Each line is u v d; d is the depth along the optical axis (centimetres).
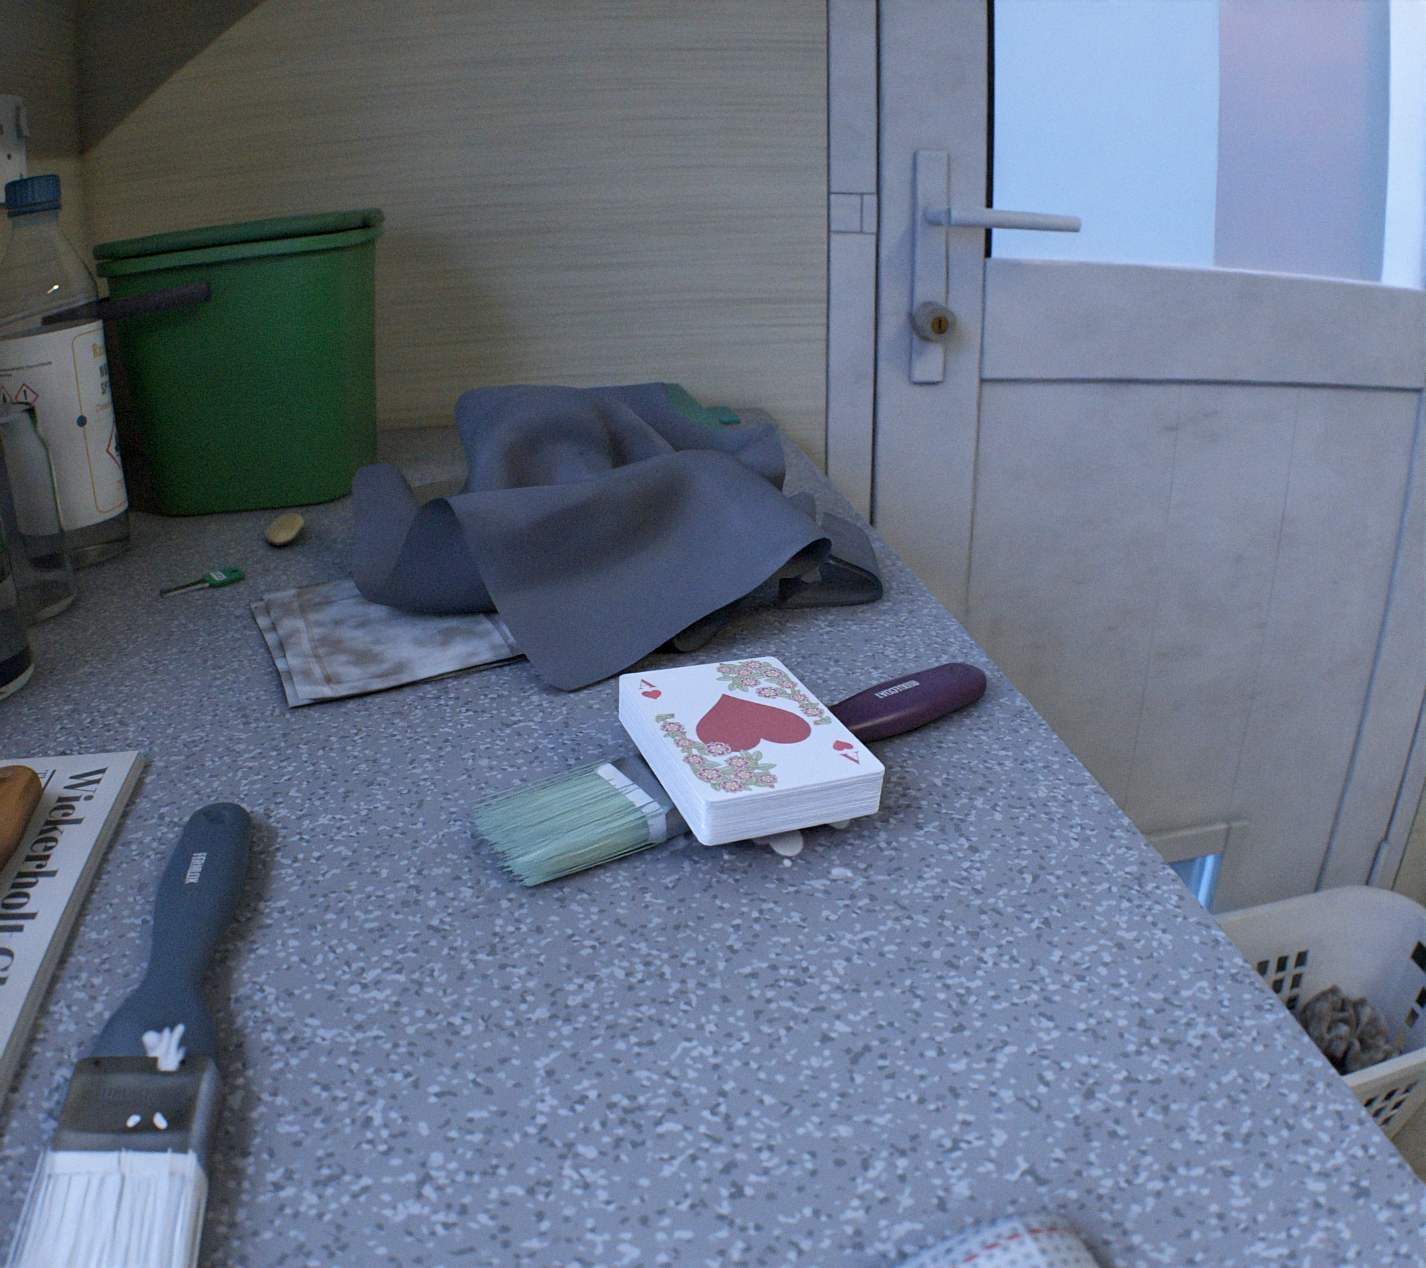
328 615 54.1
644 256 95.4
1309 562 119.4
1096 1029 27.3
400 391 96.6
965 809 37.8
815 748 36.4
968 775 39.9
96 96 81.5
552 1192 22.8
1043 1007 28.2
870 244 97.8
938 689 43.6
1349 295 106.4
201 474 72.1
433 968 30.2
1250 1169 22.1
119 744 42.2
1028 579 114.4
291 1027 27.5
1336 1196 20.8
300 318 68.9
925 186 95.8
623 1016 28.4
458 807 38.3
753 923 32.2
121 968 29.2
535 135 89.9
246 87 84.0
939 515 109.1
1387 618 123.5
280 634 51.8
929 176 95.5
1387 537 120.0
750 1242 21.5
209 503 73.1
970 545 112.0
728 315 98.5
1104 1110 24.5
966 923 31.9
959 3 90.3
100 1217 19.3
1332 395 111.7
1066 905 32.4
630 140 91.3
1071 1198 22.1
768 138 92.9
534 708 45.5
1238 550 117.2
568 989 29.5
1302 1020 130.6
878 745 42.2
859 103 92.7
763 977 29.9
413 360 95.7
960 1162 23.4
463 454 87.4
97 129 82.6
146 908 32.1
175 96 83.0
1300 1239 19.9
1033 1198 22.2
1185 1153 22.9
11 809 32.9
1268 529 116.8
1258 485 114.5
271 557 64.4
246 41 82.4
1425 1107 123.9
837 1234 21.6
